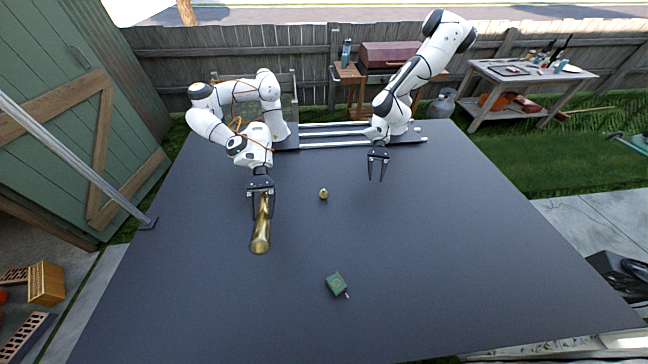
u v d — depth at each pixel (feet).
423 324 2.290
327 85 9.830
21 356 4.030
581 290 2.544
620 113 10.804
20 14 3.798
